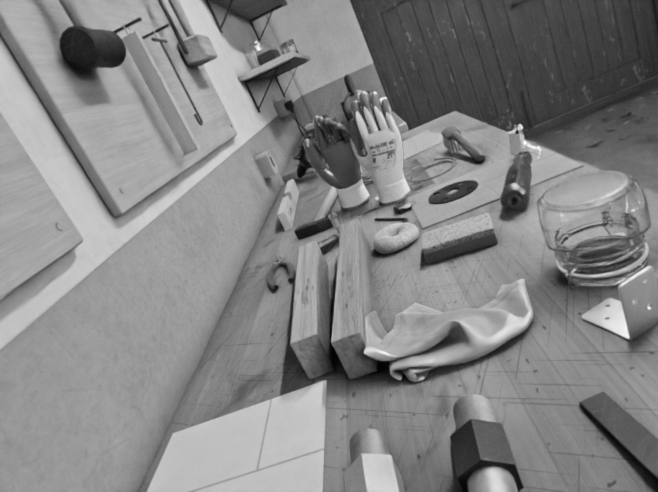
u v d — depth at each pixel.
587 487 0.326
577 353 0.440
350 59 3.817
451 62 4.103
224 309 0.921
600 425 0.362
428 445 0.417
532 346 0.474
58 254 0.528
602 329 0.454
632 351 0.415
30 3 0.659
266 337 0.738
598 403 0.376
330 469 0.440
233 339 0.782
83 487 0.463
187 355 0.740
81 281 0.575
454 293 0.625
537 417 0.395
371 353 0.521
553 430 0.378
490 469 0.328
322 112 3.971
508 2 3.915
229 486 0.474
